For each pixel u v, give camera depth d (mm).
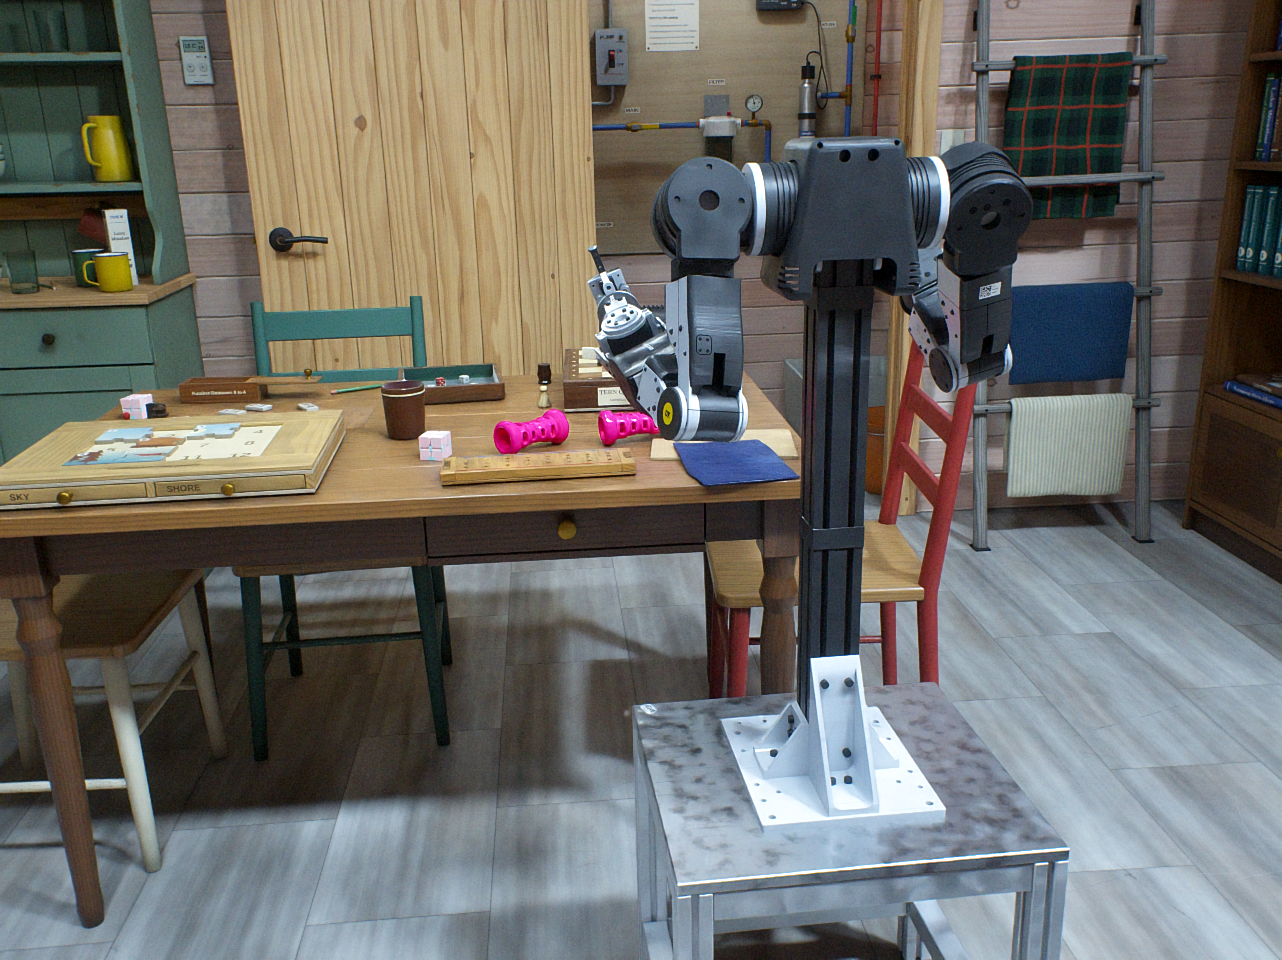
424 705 2632
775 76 4607
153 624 2050
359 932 1902
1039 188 3388
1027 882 1307
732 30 4545
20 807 2288
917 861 1280
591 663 2811
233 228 3376
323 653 2908
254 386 2323
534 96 3222
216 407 2299
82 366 3058
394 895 1989
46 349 3018
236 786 2333
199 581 2519
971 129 3452
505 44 3163
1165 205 3561
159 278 3137
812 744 1401
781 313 4911
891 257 1221
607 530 1803
